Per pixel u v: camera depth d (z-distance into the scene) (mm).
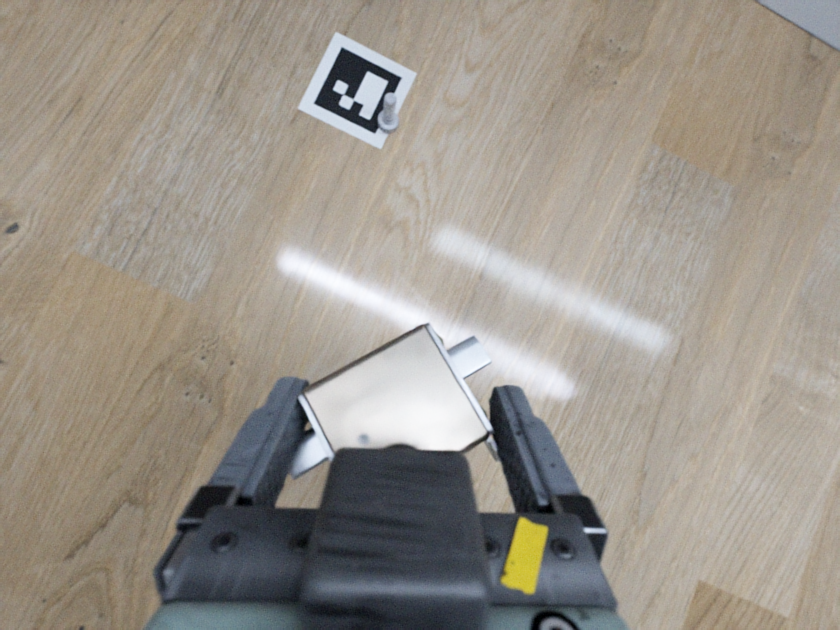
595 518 96
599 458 318
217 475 103
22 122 276
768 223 348
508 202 318
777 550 334
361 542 59
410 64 314
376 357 141
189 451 279
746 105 351
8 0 278
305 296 294
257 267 291
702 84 346
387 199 306
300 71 302
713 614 324
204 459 280
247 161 294
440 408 138
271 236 293
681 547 323
